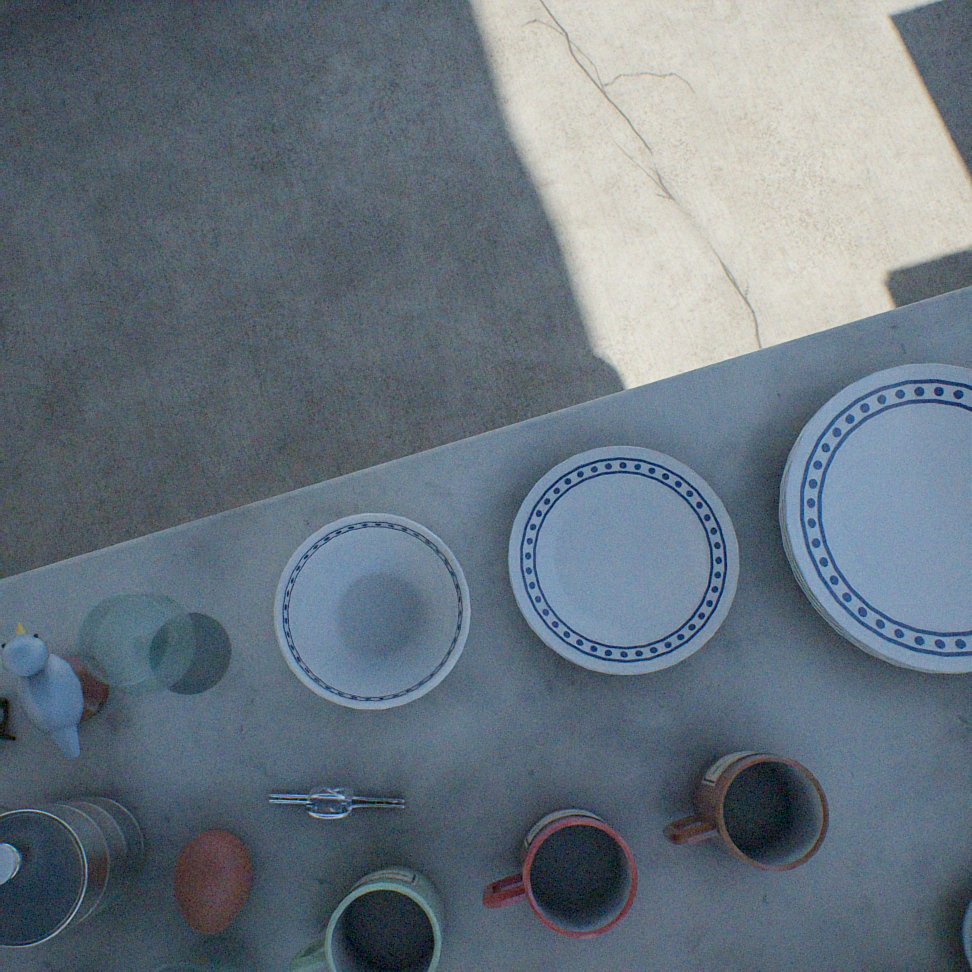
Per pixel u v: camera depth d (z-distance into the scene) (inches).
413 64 72.60
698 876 33.66
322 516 36.14
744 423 36.92
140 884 33.53
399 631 34.21
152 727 34.59
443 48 72.88
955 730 34.67
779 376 37.30
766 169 70.99
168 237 69.73
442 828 33.94
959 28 73.42
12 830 29.15
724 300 68.94
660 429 36.86
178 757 34.39
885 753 34.51
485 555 35.87
